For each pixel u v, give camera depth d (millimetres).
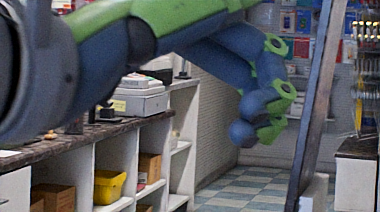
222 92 8092
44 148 3376
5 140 402
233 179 8227
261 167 9010
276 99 469
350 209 6603
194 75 7037
